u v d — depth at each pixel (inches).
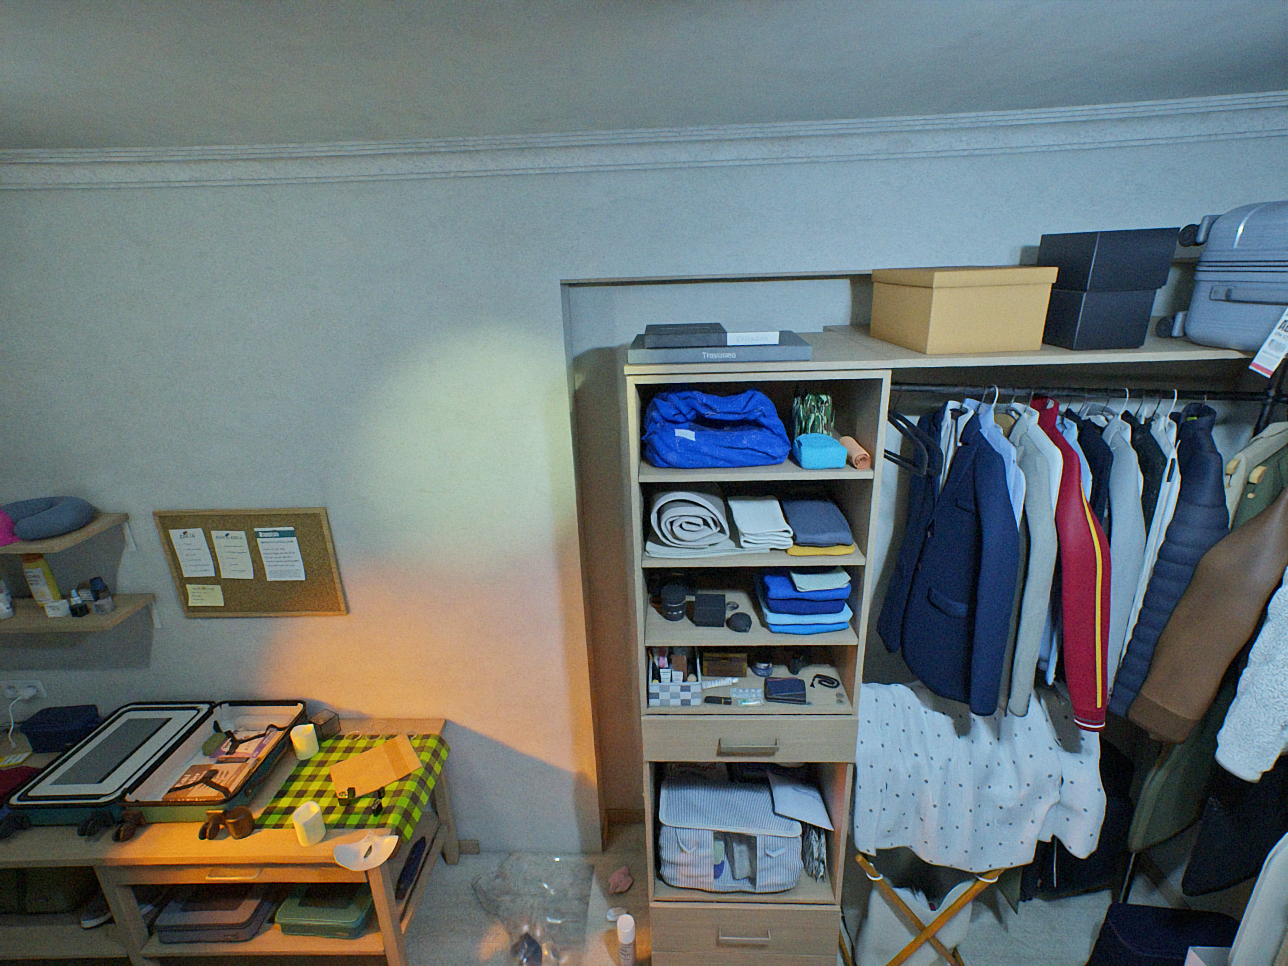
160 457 87.85
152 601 95.41
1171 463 62.78
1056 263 61.05
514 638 95.36
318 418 85.03
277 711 99.79
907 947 82.85
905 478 91.49
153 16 34.69
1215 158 70.81
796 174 72.85
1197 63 52.27
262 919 89.23
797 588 66.65
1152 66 52.23
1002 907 98.61
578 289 84.56
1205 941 80.80
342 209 76.09
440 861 108.76
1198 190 71.89
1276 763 64.78
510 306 79.12
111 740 93.16
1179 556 63.51
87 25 35.96
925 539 75.19
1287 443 63.03
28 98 50.84
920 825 77.47
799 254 75.72
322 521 89.36
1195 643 61.65
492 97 52.79
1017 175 72.00
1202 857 66.85
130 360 83.41
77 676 100.89
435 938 96.64
